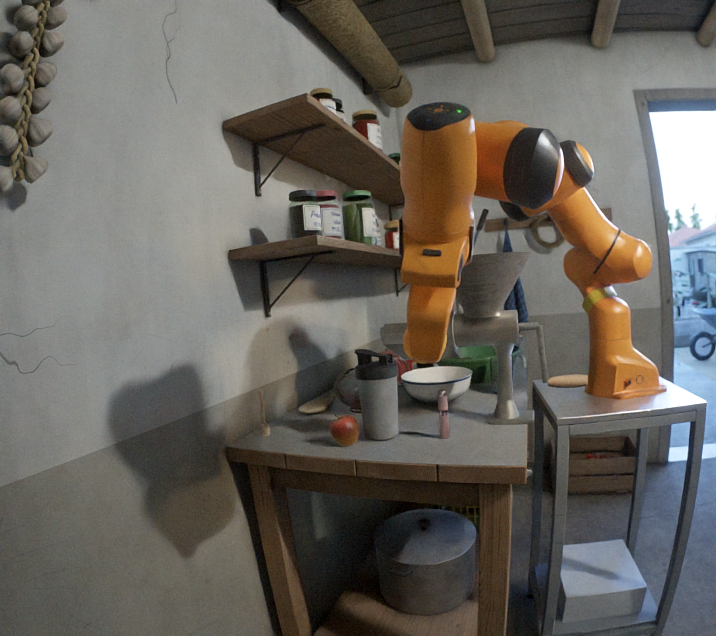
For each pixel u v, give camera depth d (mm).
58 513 509
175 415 777
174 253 804
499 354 898
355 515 1532
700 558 1170
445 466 720
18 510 446
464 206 459
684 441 2216
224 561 848
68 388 563
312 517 1235
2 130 399
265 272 1091
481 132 473
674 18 1645
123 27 644
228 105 971
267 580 984
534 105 2155
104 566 565
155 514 694
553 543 884
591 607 922
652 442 2058
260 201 1098
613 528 1555
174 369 787
